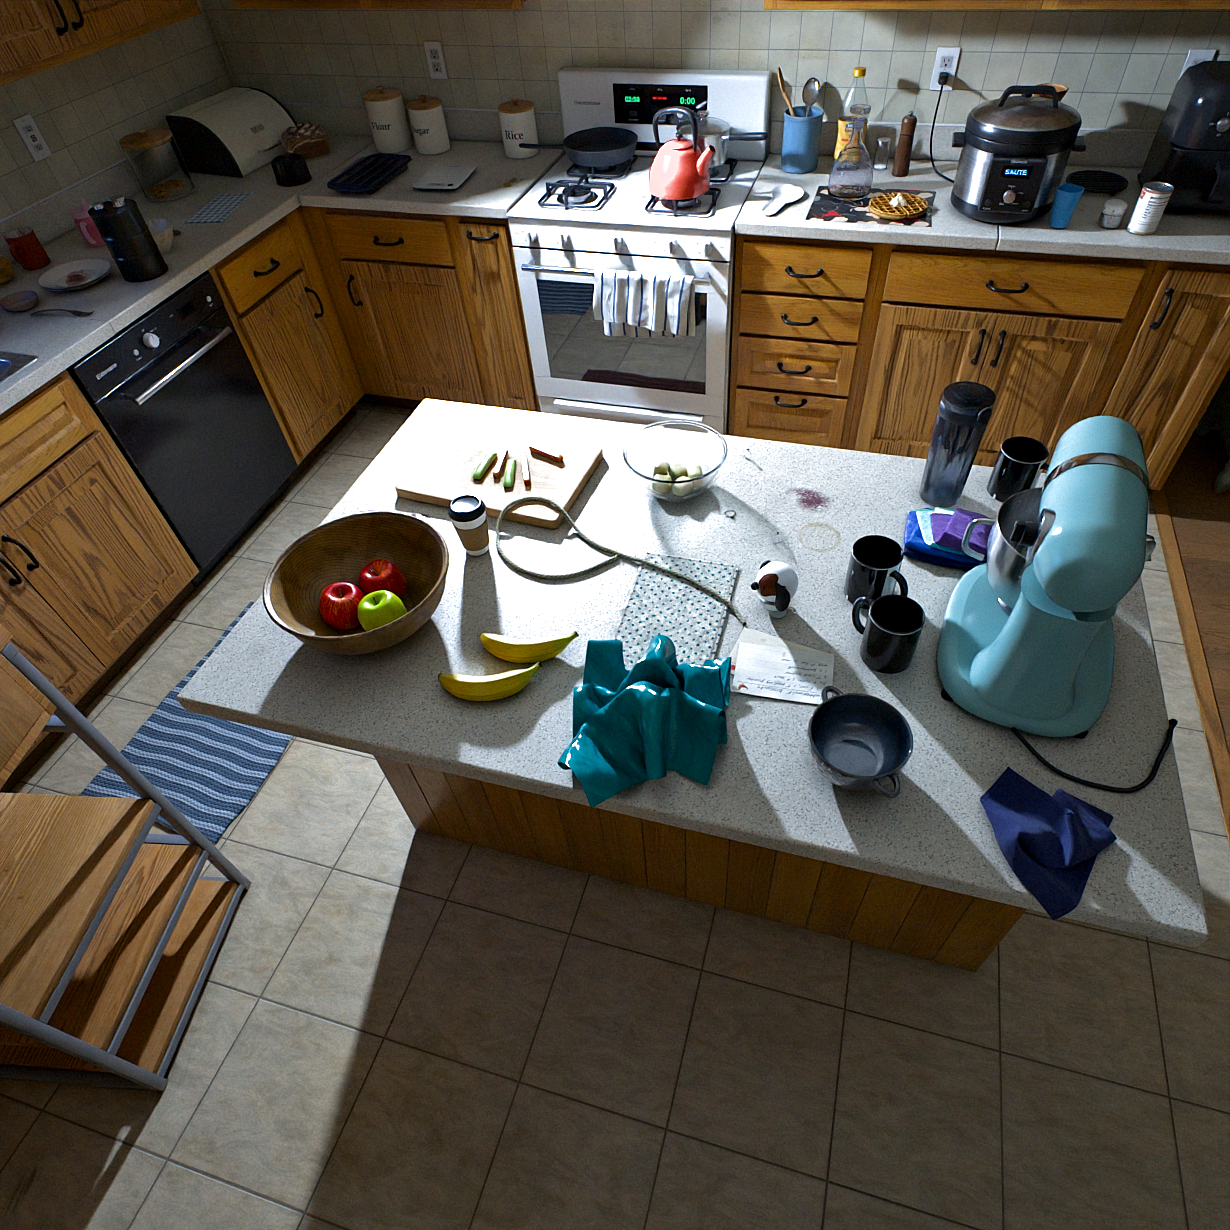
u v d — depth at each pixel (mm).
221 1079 1696
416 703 1213
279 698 1232
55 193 2548
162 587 2489
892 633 1140
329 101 3091
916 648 1241
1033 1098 1604
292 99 3125
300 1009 1786
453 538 1471
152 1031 1706
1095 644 1183
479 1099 1648
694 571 1376
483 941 1872
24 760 2239
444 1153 1586
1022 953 1798
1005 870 991
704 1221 1493
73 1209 1549
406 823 2094
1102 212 2235
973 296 2386
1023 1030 1690
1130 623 1255
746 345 2704
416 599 1348
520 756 1139
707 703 1116
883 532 1427
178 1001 1746
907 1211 1489
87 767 2261
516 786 1135
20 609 2060
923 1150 1553
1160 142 2279
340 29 2889
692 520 1474
